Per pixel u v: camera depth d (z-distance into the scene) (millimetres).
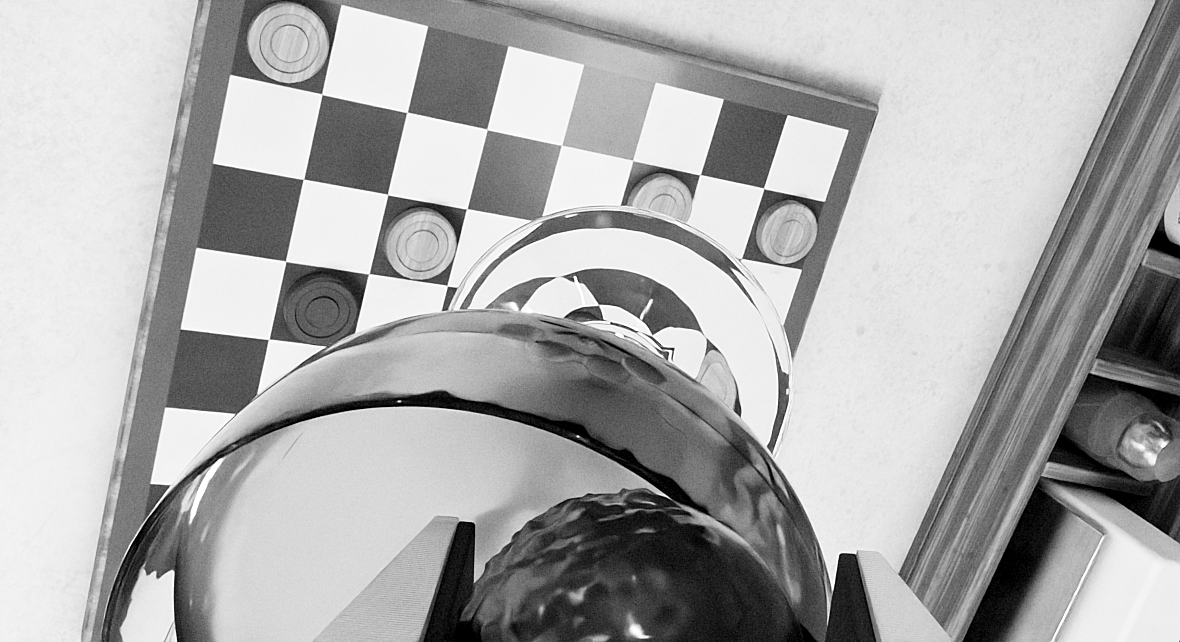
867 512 689
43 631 531
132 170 477
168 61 468
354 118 488
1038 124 636
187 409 505
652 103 534
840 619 140
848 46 577
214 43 458
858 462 673
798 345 612
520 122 514
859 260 624
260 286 498
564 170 530
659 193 543
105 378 502
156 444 505
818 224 589
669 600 119
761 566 128
